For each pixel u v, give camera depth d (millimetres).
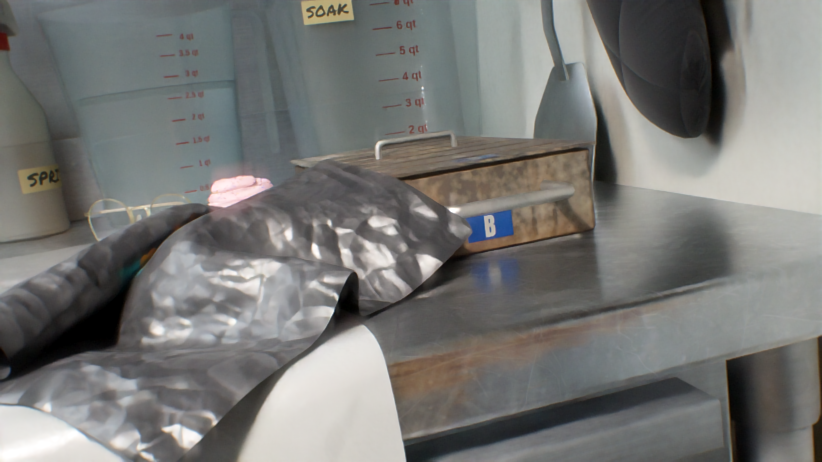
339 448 301
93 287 360
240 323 350
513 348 331
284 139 1017
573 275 399
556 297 365
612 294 357
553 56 715
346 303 367
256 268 357
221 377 297
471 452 339
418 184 459
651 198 587
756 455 440
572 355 339
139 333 363
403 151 617
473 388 329
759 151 538
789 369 419
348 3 778
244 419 296
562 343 337
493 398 332
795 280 367
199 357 314
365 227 415
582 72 684
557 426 353
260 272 355
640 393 375
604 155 744
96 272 364
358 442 303
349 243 409
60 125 965
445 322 349
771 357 419
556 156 485
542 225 488
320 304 336
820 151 485
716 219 485
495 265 443
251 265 358
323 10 772
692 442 356
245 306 352
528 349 333
